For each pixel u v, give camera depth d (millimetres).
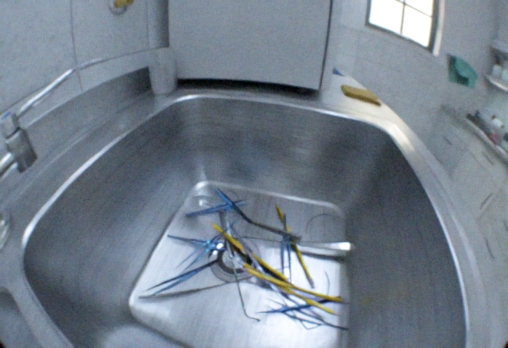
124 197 213
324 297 219
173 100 297
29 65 92
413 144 225
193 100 320
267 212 368
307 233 330
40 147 147
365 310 170
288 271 270
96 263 156
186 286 239
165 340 153
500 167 385
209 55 341
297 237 296
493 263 285
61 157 156
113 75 271
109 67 253
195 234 318
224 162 394
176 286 236
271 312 204
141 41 307
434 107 1026
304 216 362
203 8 276
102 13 179
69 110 190
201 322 196
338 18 241
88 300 113
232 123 338
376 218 236
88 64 136
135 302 199
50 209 102
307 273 260
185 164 366
